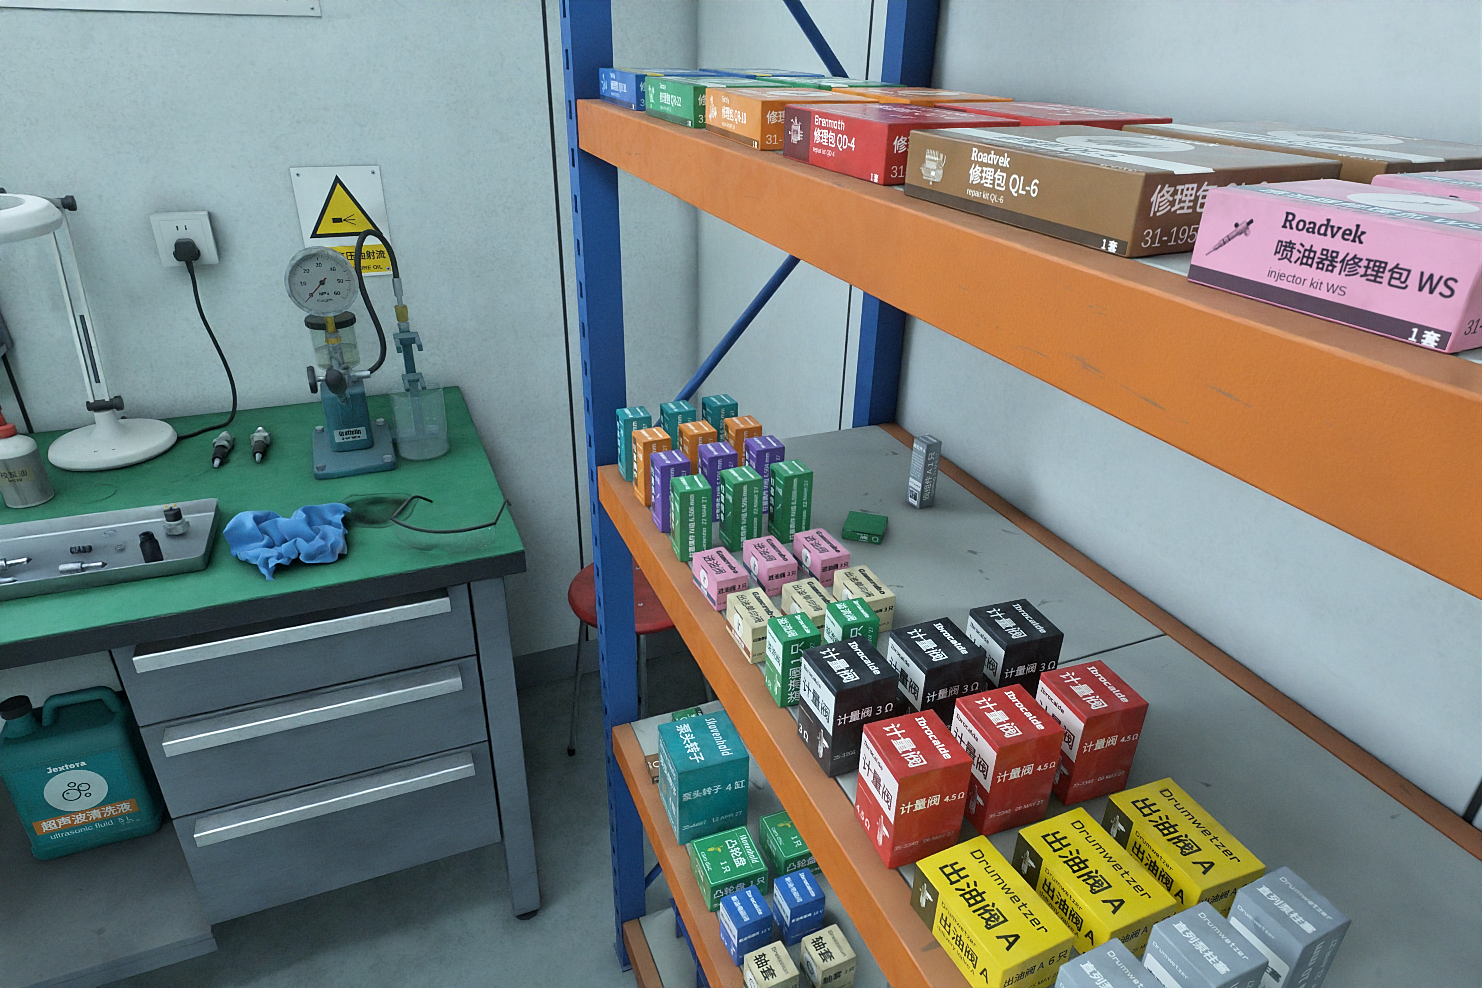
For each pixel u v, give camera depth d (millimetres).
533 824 1941
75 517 1353
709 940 1077
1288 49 724
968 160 432
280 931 1704
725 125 692
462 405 1834
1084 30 910
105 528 1370
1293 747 754
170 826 1670
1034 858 606
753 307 1204
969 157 431
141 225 1601
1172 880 601
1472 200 301
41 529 1344
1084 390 357
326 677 1356
